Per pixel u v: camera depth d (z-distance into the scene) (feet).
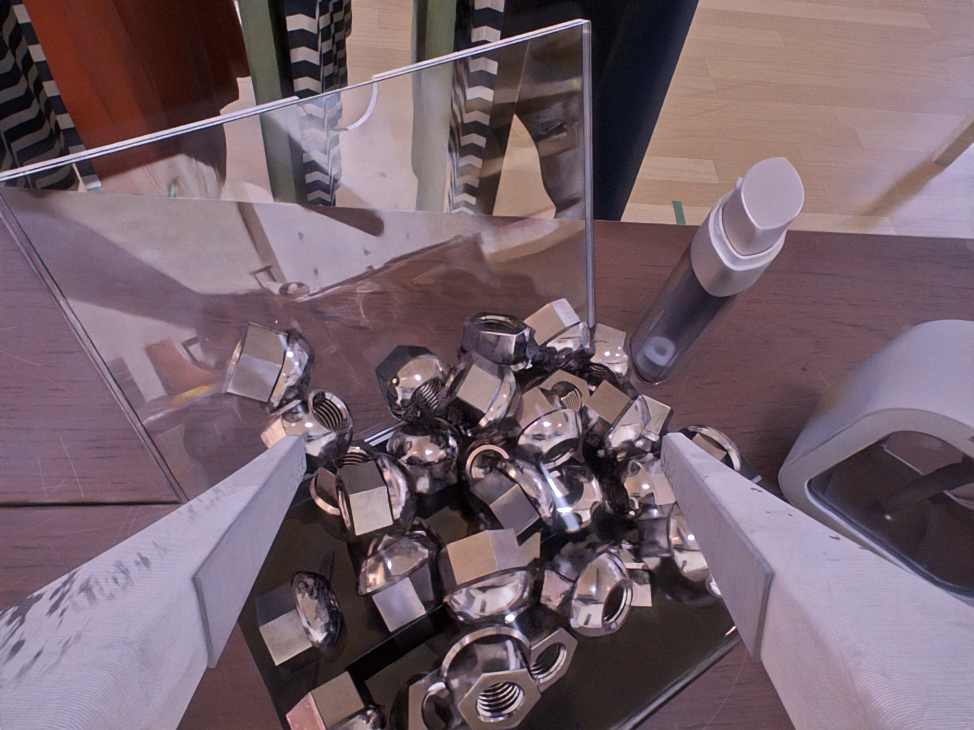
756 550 0.358
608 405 0.654
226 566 0.366
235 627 0.922
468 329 0.688
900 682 0.257
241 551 0.389
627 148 1.864
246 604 0.637
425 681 0.568
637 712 0.640
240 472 0.454
